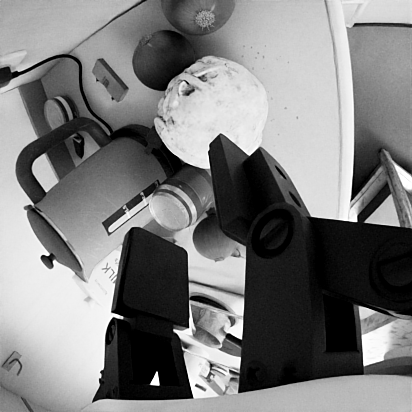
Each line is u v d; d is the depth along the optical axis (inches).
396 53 26.03
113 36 11.29
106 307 26.06
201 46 9.87
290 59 8.58
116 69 12.68
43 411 15.45
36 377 16.71
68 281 21.60
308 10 6.96
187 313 3.49
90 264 11.16
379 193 35.43
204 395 51.29
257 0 7.52
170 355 2.97
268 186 2.17
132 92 13.24
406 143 33.35
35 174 18.08
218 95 7.09
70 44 11.90
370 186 36.29
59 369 19.38
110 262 20.05
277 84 9.51
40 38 8.53
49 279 19.63
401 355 16.03
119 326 2.76
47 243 10.10
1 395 11.42
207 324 20.79
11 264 16.17
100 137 13.24
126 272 3.19
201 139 7.86
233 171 2.30
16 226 16.69
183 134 7.91
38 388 16.57
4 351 14.31
